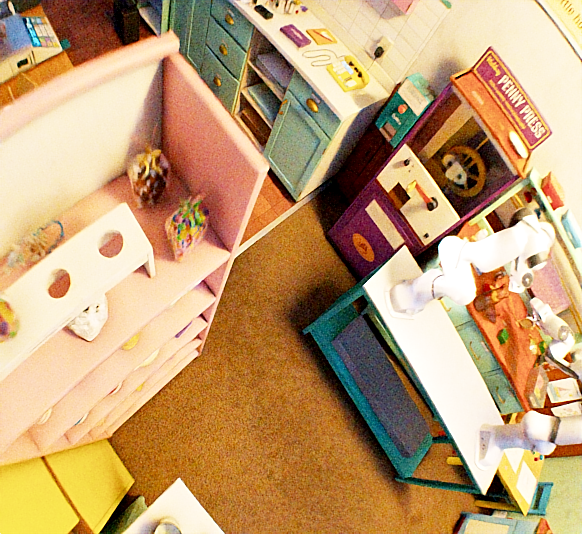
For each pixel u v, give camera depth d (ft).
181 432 5.455
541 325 4.290
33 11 3.671
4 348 1.228
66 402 2.278
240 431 5.845
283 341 6.742
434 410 4.514
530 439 3.585
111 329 1.817
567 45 3.183
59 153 1.535
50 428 2.154
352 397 6.430
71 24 7.363
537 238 3.111
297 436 6.194
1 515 1.254
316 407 6.531
